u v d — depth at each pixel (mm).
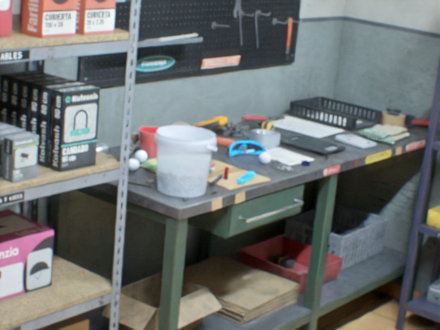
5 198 2511
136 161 3154
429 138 3933
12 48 2400
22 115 2740
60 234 3258
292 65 4247
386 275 4158
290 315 3628
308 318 3682
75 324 2961
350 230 4399
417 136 4089
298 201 3347
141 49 3422
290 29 4107
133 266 3730
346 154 3664
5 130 2590
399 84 4353
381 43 4377
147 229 3740
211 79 3816
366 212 4426
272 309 3642
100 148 3276
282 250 4211
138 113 3525
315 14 4288
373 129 3997
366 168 4544
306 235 4178
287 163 3448
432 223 4018
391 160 4448
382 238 4373
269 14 3873
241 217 3109
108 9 2656
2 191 2498
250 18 3885
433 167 4242
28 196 2576
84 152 2729
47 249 2862
